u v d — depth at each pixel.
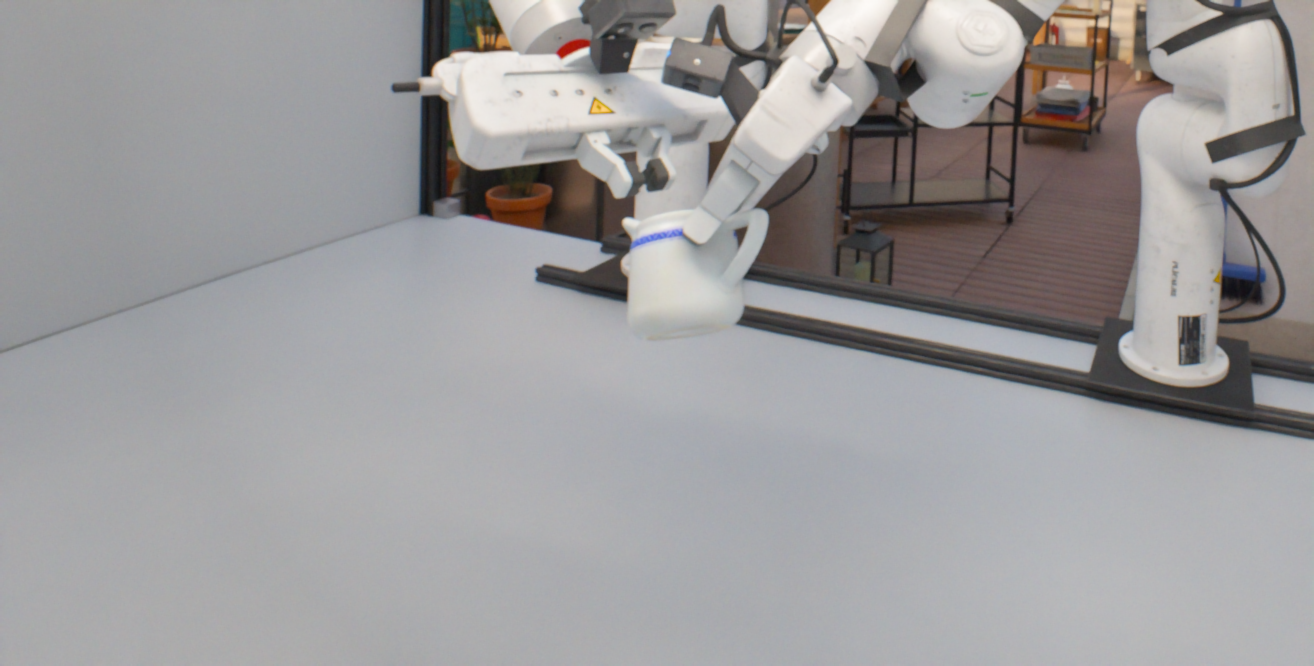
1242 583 0.648
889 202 3.664
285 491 0.731
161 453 0.806
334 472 0.743
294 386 0.871
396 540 0.664
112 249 1.053
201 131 1.089
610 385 0.883
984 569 0.647
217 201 1.112
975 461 0.790
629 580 0.616
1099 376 0.917
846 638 0.574
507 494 0.703
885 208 3.634
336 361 0.910
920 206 3.687
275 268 1.148
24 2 0.983
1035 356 1.010
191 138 1.083
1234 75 0.831
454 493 0.706
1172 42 0.892
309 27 1.182
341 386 0.864
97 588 0.688
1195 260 0.912
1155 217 0.930
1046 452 0.812
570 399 0.850
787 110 0.493
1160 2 0.908
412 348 0.935
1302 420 0.857
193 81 1.077
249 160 1.133
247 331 0.987
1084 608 0.613
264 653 0.606
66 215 1.024
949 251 3.464
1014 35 0.615
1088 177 4.791
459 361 0.911
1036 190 4.448
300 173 1.188
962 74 0.603
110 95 1.028
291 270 1.140
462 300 1.061
